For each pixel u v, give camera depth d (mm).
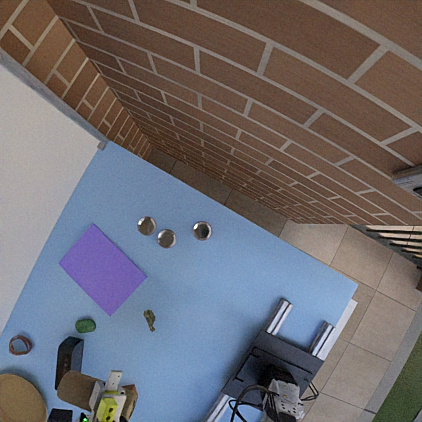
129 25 429
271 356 667
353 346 1529
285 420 443
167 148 1411
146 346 713
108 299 712
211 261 731
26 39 466
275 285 727
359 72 284
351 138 429
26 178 523
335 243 1578
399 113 307
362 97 322
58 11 481
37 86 406
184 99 650
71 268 718
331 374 1516
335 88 336
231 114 600
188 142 1058
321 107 395
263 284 727
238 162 967
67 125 564
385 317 1542
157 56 498
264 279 728
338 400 1501
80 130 622
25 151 480
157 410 698
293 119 478
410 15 188
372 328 1537
